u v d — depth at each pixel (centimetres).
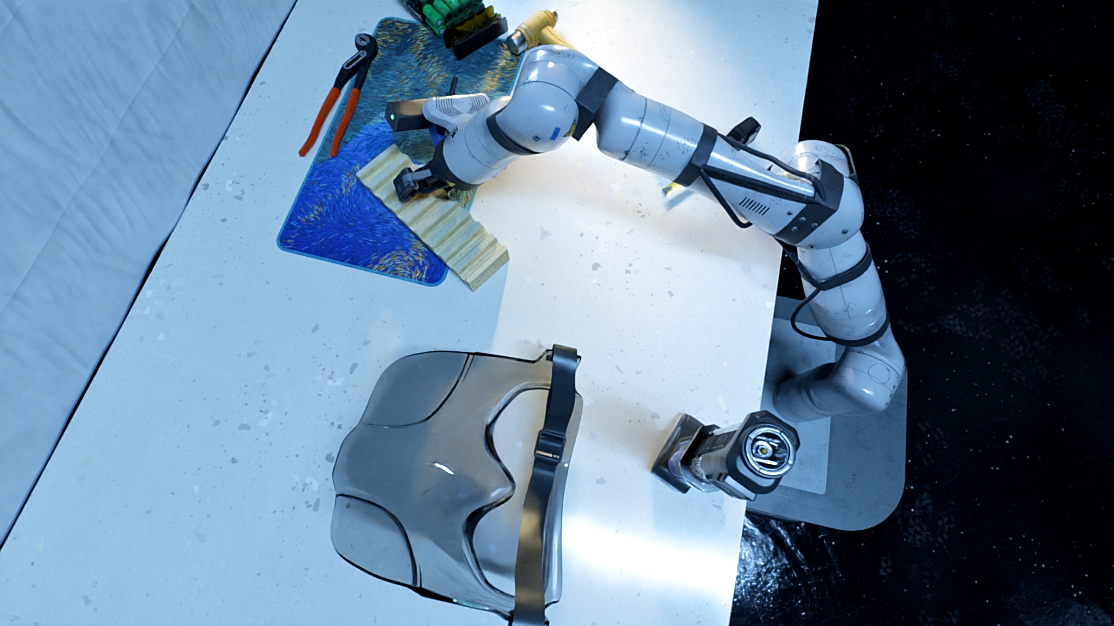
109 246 74.3
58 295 68.8
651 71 91.8
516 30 90.5
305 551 68.5
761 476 38.4
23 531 69.7
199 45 80.3
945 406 144.8
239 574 67.8
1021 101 175.6
